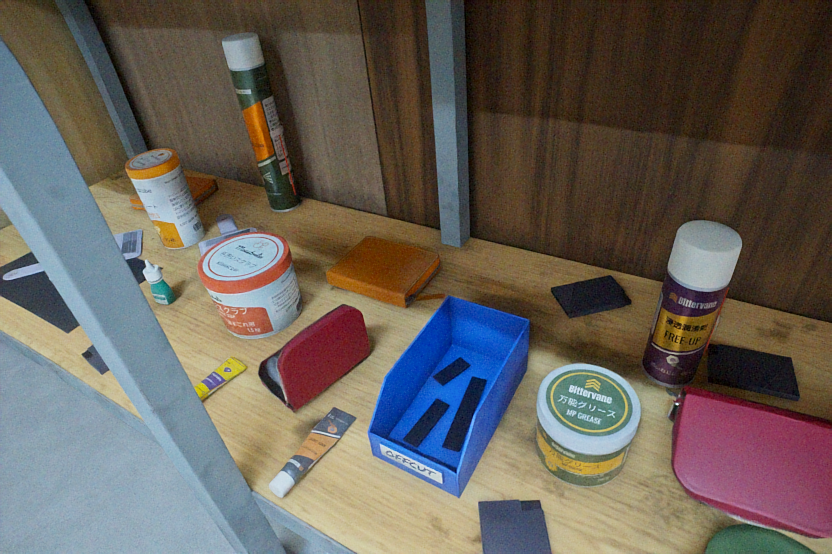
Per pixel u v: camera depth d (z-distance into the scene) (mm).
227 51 872
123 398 685
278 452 598
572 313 729
